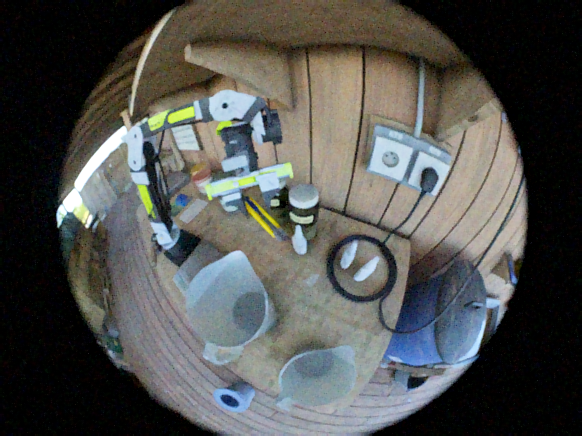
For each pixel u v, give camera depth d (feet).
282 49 0.675
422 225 1.211
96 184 5.529
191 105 0.528
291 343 0.851
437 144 0.647
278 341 0.867
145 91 0.436
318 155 1.427
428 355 0.424
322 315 1.003
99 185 6.103
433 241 1.211
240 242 1.565
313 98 1.021
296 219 1.271
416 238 1.357
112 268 3.474
